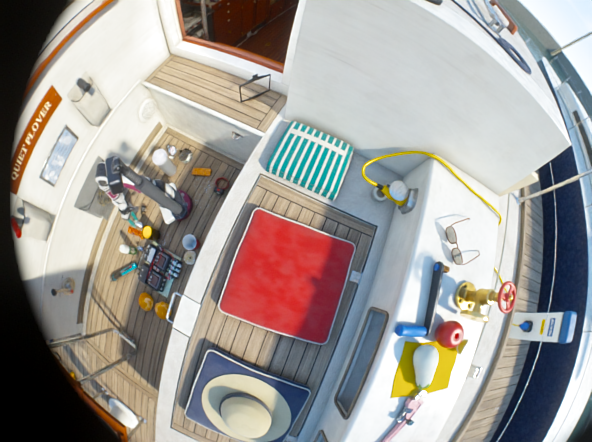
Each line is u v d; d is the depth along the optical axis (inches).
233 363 20.93
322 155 33.73
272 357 24.34
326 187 32.85
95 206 24.46
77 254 21.21
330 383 25.09
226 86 35.03
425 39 17.53
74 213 20.07
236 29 89.96
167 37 28.61
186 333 21.38
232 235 28.30
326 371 25.85
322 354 26.53
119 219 33.81
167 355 18.80
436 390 19.86
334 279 28.84
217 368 19.67
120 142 30.19
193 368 19.64
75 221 20.52
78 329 17.09
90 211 25.04
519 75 17.55
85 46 10.99
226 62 33.60
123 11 14.34
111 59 18.27
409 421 16.11
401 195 31.30
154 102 35.80
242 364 21.53
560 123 19.09
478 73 18.30
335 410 20.79
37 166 8.79
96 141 22.86
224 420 14.74
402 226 32.09
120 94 24.81
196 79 33.45
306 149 33.25
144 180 20.99
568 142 18.67
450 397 19.88
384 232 35.69
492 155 27.26
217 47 33.99
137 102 30.76
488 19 24.37
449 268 24.69
